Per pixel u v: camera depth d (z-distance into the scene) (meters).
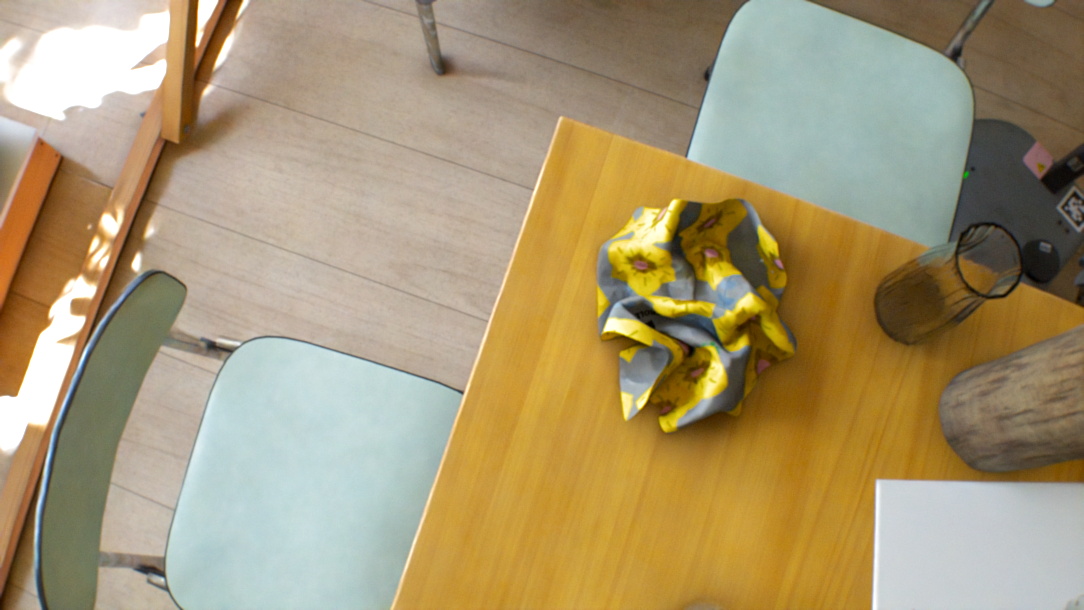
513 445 1.015
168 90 1.765
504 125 1.864
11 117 1.872
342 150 1.855
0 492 1.742
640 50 1.890
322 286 1.811
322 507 1.287
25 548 1.725
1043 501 1.002
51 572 0.962
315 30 1.898
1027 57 1.895
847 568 0.992
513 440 1.015
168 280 1.048
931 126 1.377
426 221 1.831
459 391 1.315
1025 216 1.669
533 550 0.996
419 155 1.853
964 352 1.031
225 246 1.824
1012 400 0.851
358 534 1.281
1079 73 1.890
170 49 1.720
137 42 1.897
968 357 1.030
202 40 1.859
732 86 1.385
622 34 1.896
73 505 1.012
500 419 1.019
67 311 1.757
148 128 1.818
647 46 1.892
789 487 1.007
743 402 1.022
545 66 1.884
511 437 1.016
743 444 1.015
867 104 1.384
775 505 1.004
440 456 1.302
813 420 1.019
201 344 1.299
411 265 1.817
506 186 1.843
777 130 1.376
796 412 1.020
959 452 1.002
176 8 1.676
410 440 1.301
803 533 0.999
